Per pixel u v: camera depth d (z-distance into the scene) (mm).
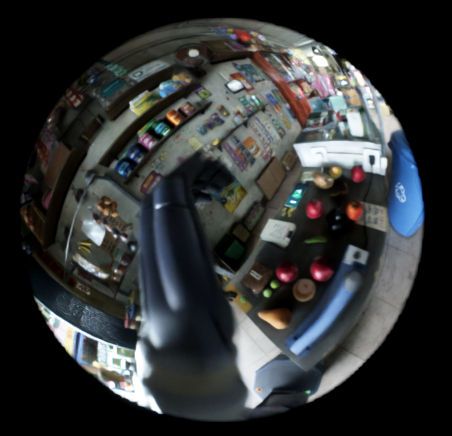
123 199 919
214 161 93
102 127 581
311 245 365
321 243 339
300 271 345
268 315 288
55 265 433
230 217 1534
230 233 1596
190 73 747
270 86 1262
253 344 733
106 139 657
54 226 453
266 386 244
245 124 1270
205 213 1365
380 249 149
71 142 408
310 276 309
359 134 195
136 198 983
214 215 1423
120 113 615
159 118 852
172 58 522
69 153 353
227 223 1535
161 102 667
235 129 1137
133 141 814
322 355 111
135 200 977
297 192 525
